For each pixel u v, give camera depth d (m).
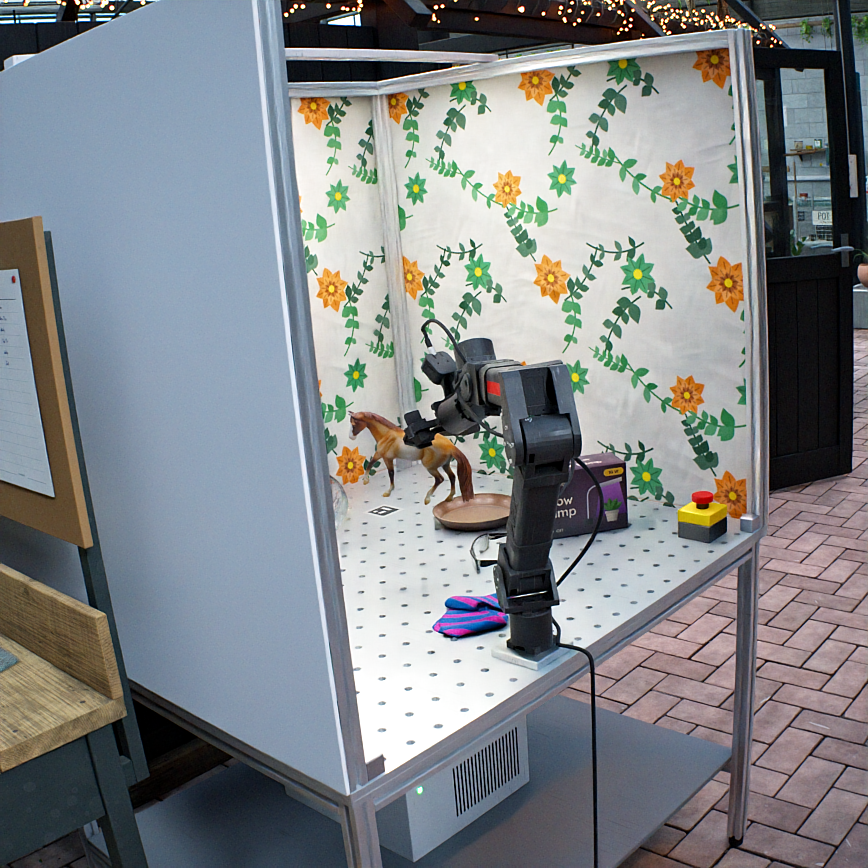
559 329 2.112
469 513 2.089
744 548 1.820
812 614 3.109
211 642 1.278
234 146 1.001
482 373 1.427
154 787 2.430
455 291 2.285
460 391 1.604
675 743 2.090
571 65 1.909
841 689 2.632
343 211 2.263
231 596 1.214
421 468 2.457
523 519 1.340
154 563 1.332
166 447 1.234
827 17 12.518
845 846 1.990
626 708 2.697
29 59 1.267
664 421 1.989
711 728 2.542
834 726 2.459
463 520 2.051
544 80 1.973
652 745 2.094
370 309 2.359
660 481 2.030
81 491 1.252
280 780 1.283
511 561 1.414
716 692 2.714
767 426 1.832
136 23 1.073
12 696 1.306
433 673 1.443
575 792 1.959
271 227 0.991
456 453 1.698
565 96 1.950
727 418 1.888
